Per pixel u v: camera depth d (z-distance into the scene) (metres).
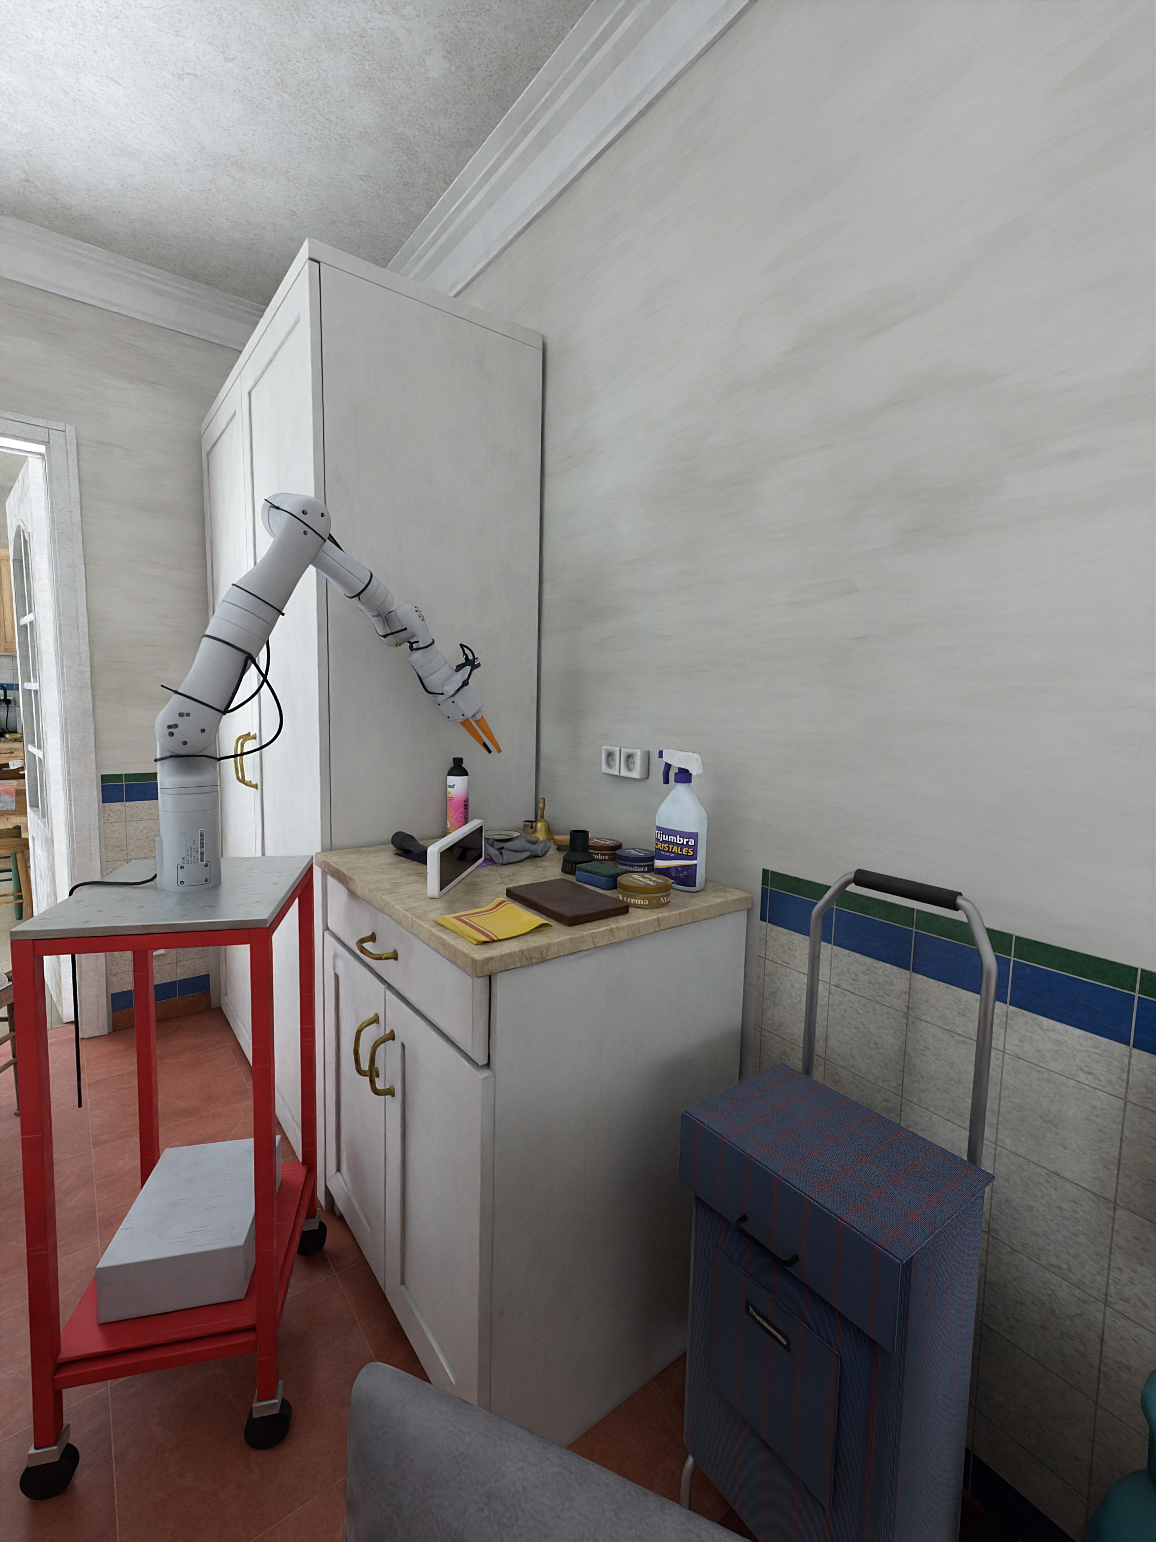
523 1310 1.096
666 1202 1.280
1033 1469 0.999
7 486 4.887
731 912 1.293
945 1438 0.886
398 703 1.656
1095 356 0.878
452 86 1.571
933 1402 0.853
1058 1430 0.970
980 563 0.992
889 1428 0.798
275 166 1.824
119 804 2.486
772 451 1.264
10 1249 1.574
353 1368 1.311
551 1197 1.107
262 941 1.079
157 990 2.620
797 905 1.263
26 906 3.528
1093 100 0.872
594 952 1.110
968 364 0.995
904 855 1.100
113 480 2.385
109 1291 1.150
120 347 2.363
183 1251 1.175
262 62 1.532
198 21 1.448
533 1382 1.124
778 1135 0.962
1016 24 0.936
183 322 2.443
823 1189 0.860
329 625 1.541
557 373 1.776
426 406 1.626
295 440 1.611
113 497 2.389
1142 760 0.856
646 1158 1.235
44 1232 1.058
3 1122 2.018
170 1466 1.150
